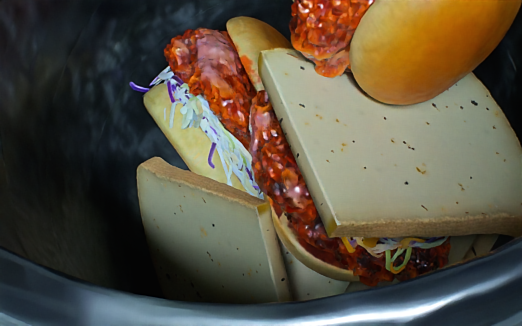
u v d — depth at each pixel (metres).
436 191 0.463
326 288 0.657
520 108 0.563
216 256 0.585
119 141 0.661
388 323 0.206
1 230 0.420
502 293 0.207
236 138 0.590
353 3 0.443
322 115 0.474
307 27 0.451
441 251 0.531
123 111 0.656
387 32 0.439
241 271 0.570
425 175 0.468
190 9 0.653
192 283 0.625
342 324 0.206
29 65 0.523
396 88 0.460
